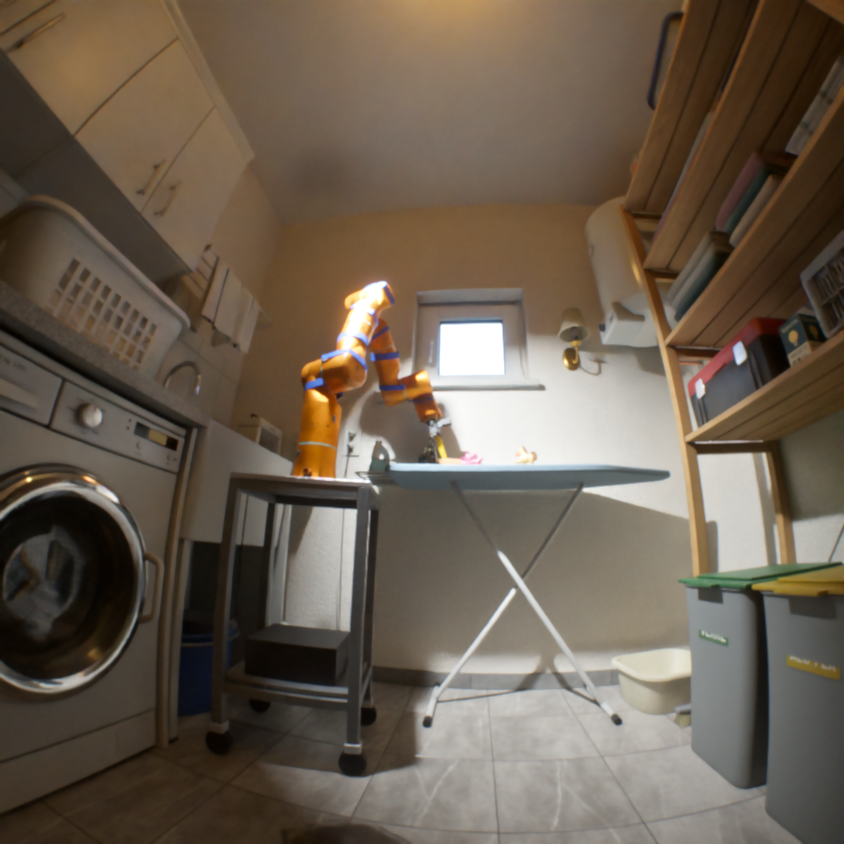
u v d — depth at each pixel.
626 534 1.470
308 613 1.515
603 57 1.220
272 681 0.781
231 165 1.244
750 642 0.577
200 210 1.114
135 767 0.526
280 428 1.826
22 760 0.314
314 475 1.020
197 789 0.525
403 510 1.623
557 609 1.409
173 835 0.378
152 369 0.853
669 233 1.068
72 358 0.523
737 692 0.571
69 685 0.430
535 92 1.450
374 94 1.501
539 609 1.203
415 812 0.570
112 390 0.667
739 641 0.602
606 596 1.398
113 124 0.674
